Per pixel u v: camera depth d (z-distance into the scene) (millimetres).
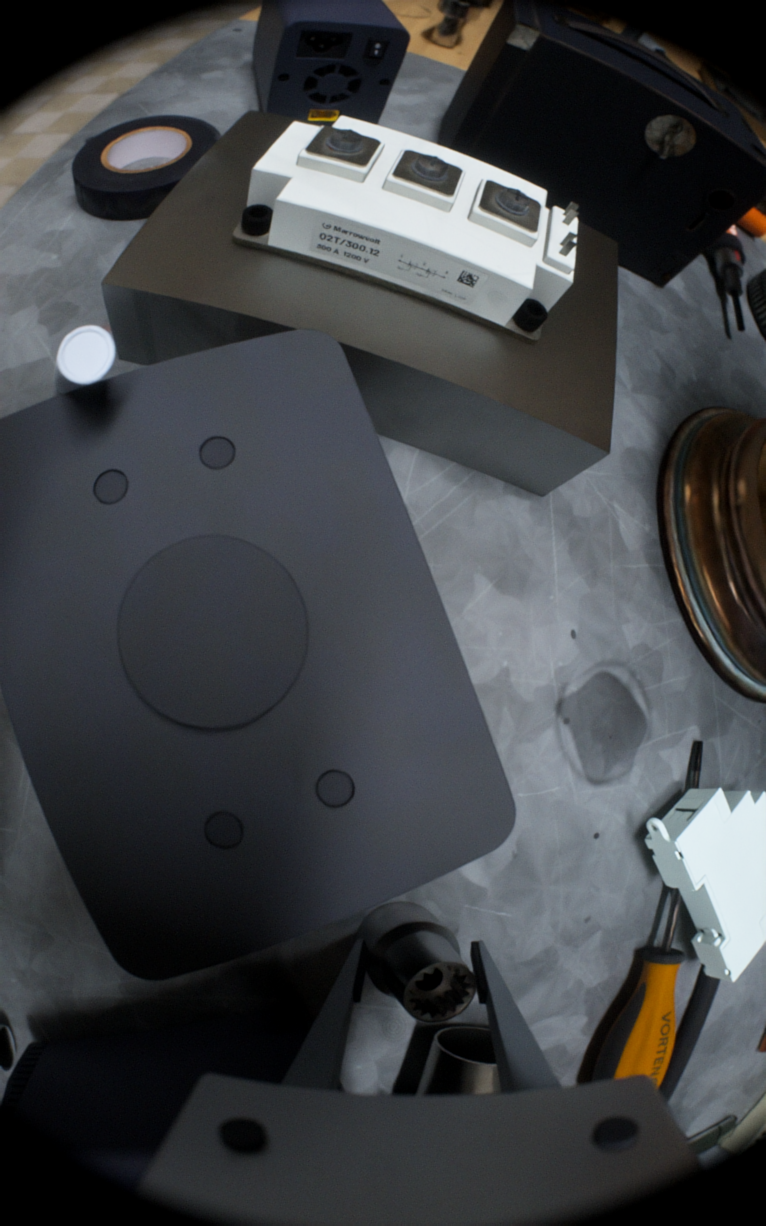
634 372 243
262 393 129
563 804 198
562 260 145
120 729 110
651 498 231
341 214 132
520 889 189
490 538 206
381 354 154
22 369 167
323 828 118
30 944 140
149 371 122
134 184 169
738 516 203
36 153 1049
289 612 115
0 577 106
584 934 193
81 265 178
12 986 133
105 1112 91
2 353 165
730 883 184
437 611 132
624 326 248
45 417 113
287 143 132
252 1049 126
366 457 133
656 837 188
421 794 125
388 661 127
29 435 112
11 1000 132
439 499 203
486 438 185
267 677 111
